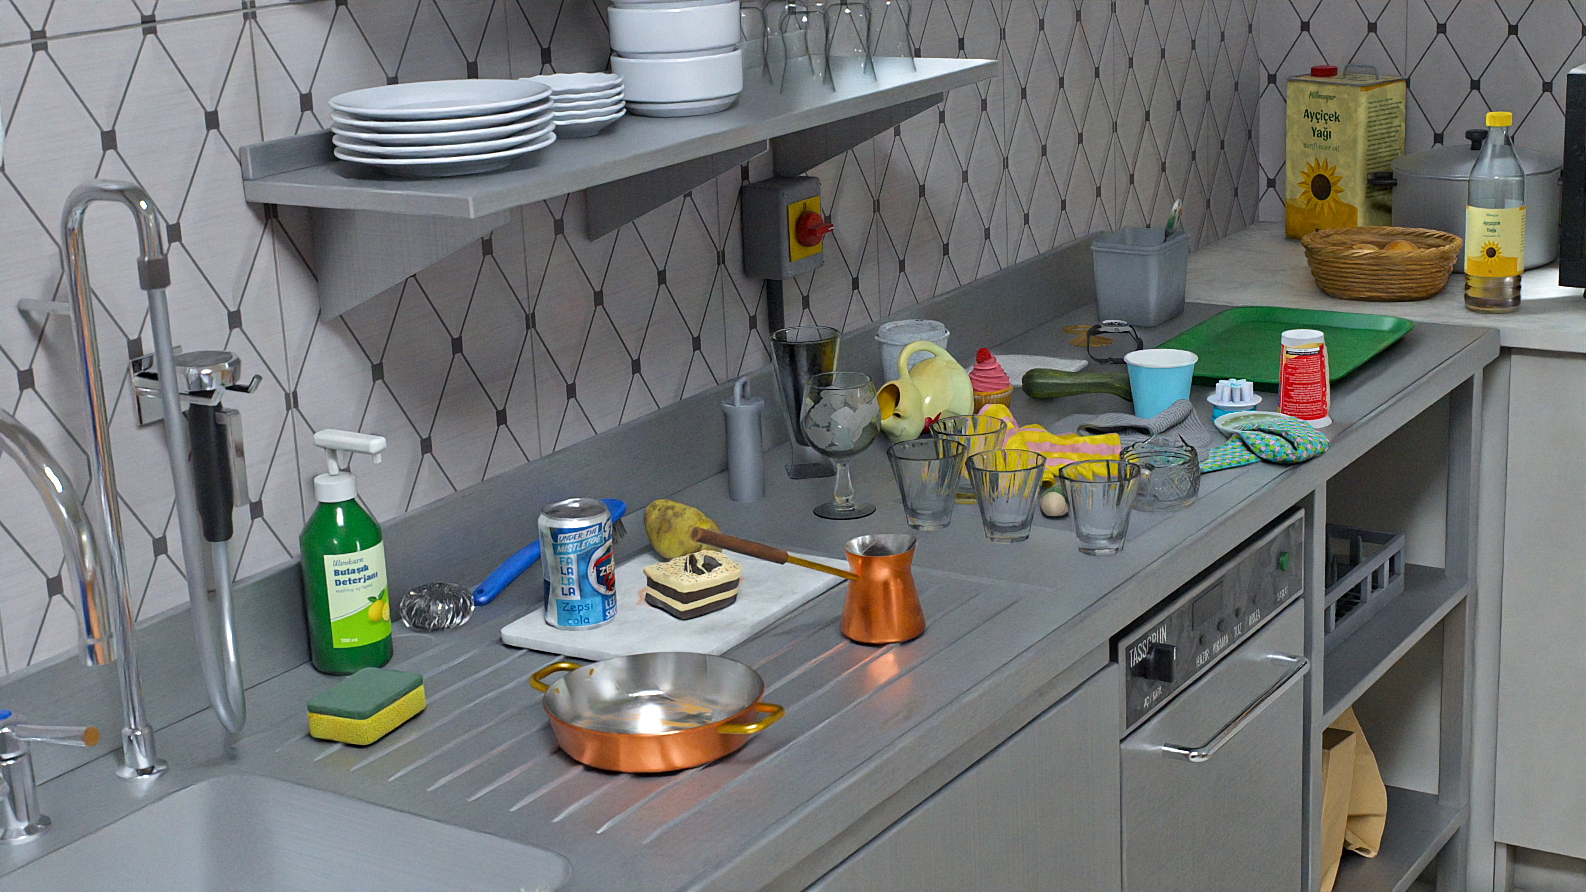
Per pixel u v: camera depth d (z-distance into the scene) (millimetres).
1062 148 3469
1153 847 2508
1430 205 3633
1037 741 2216
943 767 2076
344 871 1950
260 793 1985
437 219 2111
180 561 2112
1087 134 3532
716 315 2772
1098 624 2282
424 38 2302
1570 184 3359
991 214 3309
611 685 2096
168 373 1850
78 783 1986
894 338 2907
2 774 1866
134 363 2034
